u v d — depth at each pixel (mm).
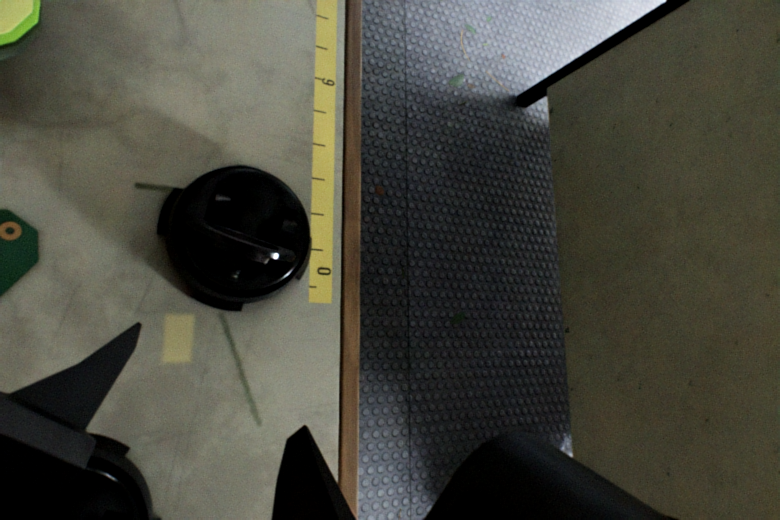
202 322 292
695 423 1097
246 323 303
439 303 1437
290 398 307
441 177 1520
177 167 301
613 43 1382
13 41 243
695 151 1150
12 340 250
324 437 312
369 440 1269
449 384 1405
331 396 319
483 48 1698
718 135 1106
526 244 1629
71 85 283
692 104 1166
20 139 267
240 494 285
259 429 296
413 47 1561
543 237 1669
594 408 1335
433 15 1622
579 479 52
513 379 1509
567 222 1476
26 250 257
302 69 351
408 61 1542
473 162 1589
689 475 1098
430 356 1393
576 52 1920
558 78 1559
